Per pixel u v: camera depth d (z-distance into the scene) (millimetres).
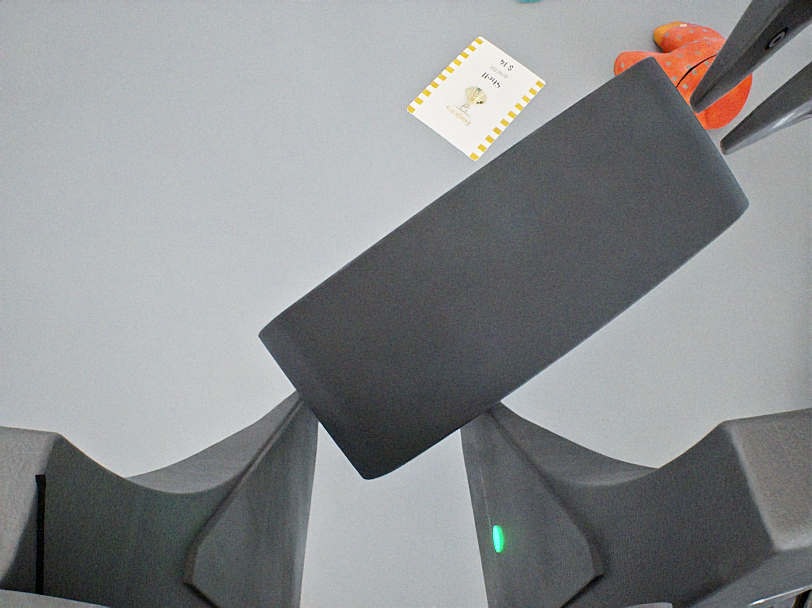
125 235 333
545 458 84
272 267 331
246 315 326
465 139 342
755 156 346
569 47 356
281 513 99
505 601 97
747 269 333
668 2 365
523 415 319
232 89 349
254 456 86
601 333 326
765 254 335
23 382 318
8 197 338
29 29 361
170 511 52
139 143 343
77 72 353
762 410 319
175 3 361
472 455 129
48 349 322
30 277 329
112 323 325
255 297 328
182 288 328
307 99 347
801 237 337
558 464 80
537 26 358
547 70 352
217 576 62
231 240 333
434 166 341
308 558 305
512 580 92
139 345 323
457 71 350
